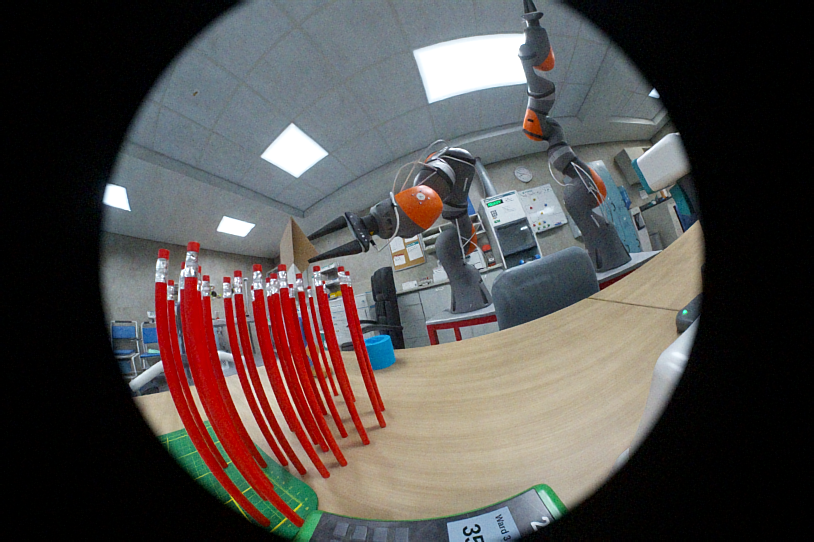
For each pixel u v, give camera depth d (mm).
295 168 1574
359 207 2638
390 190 2387
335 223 370
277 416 129
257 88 572
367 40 536
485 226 1969
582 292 314
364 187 2159
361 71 780
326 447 87
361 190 2207
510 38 442
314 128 1184
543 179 1771
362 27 429
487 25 385
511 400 113
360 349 146
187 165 687
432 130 1561
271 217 2073
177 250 1342
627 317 98
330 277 2837
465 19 373
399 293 1776
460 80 943
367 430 120
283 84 656
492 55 647
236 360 78
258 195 1664
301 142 1276
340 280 158
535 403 92
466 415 118
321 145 1409
